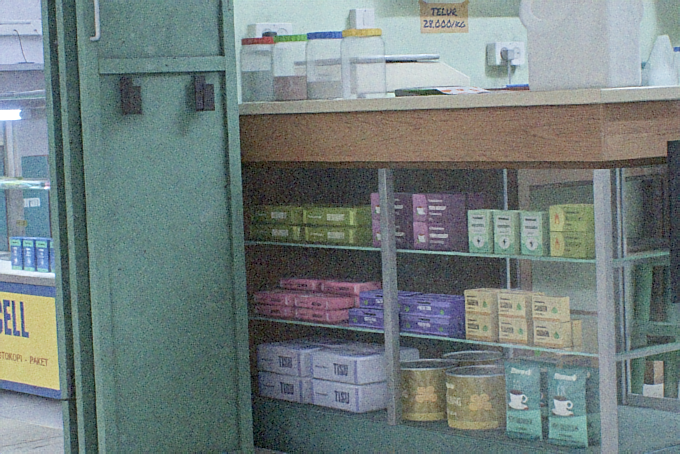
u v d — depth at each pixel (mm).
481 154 3900
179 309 4202
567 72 3745
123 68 4063
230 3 4258
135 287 4118
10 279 5477
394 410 4189
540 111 3756
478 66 5352
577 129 3680
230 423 4311
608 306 3663
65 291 4165
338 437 4355
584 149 3670
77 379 4134
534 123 3772
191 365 4230
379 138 4152
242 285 4308
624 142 3681
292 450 4499
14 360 5509
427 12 5205
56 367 5320
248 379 4329
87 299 4123
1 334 5558
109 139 4058
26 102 5320
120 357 4096
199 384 4247
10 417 5224
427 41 5210
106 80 4048
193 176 4217
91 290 4052
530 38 3818
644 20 5852
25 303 5430
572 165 3723
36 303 5380
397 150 4108
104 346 4052
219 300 4278
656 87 3725
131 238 4106
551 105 3730
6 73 8161
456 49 5289
